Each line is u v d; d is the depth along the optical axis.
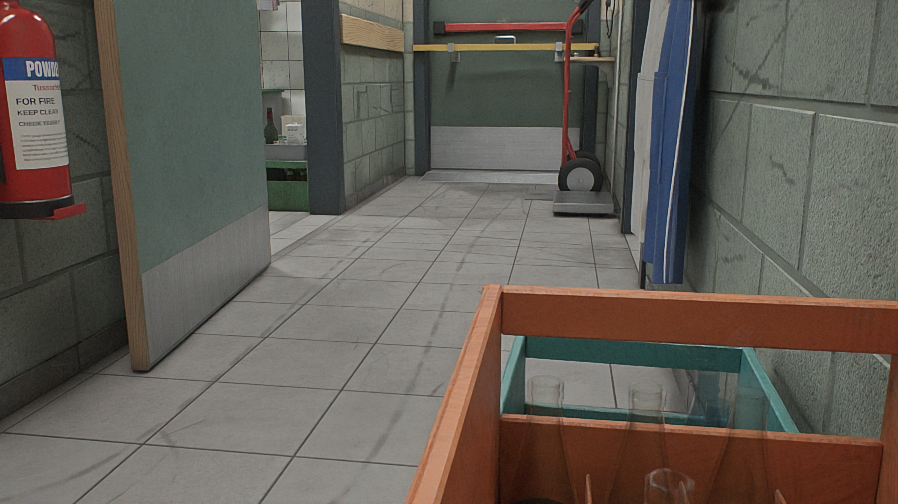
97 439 1.435
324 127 3.676
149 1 1.737
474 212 3.845
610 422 0.567
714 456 0.555
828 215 0.785
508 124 5.256
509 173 5.247
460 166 5.376
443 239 3.204
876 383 0.651
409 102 5.184
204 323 2.112
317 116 3.669
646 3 3.081
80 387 1.676
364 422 1.504
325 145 3.695
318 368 1.784
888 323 0.510
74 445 1.412
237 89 2.358
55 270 1.668
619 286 2.482
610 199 3.801
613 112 4.367
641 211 1.830
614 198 3.928
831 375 0.763
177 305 1.912
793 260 0.898
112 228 1.876
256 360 1.835
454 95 5.270
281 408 1.568
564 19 5.039
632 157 3.229
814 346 0.521
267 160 3.836
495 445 0.544
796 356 0.871
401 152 5.171
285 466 1.338
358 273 2.649
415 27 5.051
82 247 1.759
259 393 1.643
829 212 0.782
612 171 4.016
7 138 1.349
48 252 1.643
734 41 1.258
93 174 1.795
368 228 3.439
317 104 3.655
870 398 0.663
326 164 3.717
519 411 0.966
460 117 5.298
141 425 1.492
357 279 2.571
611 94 4.631
